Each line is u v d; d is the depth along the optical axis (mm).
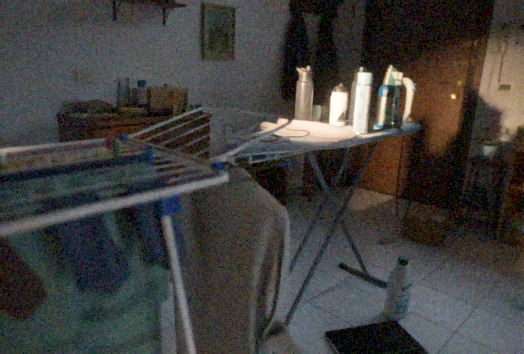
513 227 2799
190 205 1294
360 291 2158
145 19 2523
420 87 3420
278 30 3380
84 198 688
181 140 2367
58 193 713
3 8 1985
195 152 2469
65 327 785
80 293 847
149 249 792
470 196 3203
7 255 607
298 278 2265
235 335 1200
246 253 1118
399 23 3462
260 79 3347
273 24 3324
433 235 2737
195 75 2877
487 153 2943
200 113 2452
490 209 2946
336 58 3815
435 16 3250
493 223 3128
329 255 2553
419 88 3427
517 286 2270
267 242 1056
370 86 1573
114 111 2366
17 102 2111
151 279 948
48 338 786
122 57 2467
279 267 1037
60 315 780
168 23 2642
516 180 2878
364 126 1608
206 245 1259
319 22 3741
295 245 2675
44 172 832
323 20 3698
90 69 2336
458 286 2246
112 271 728
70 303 783
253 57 3240
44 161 914
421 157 3506
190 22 2759
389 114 1766
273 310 1140
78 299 844
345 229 1976
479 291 2203
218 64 3003
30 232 728
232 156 1404
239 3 3027
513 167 2732
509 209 2915
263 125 1661
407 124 1954
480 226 3126
